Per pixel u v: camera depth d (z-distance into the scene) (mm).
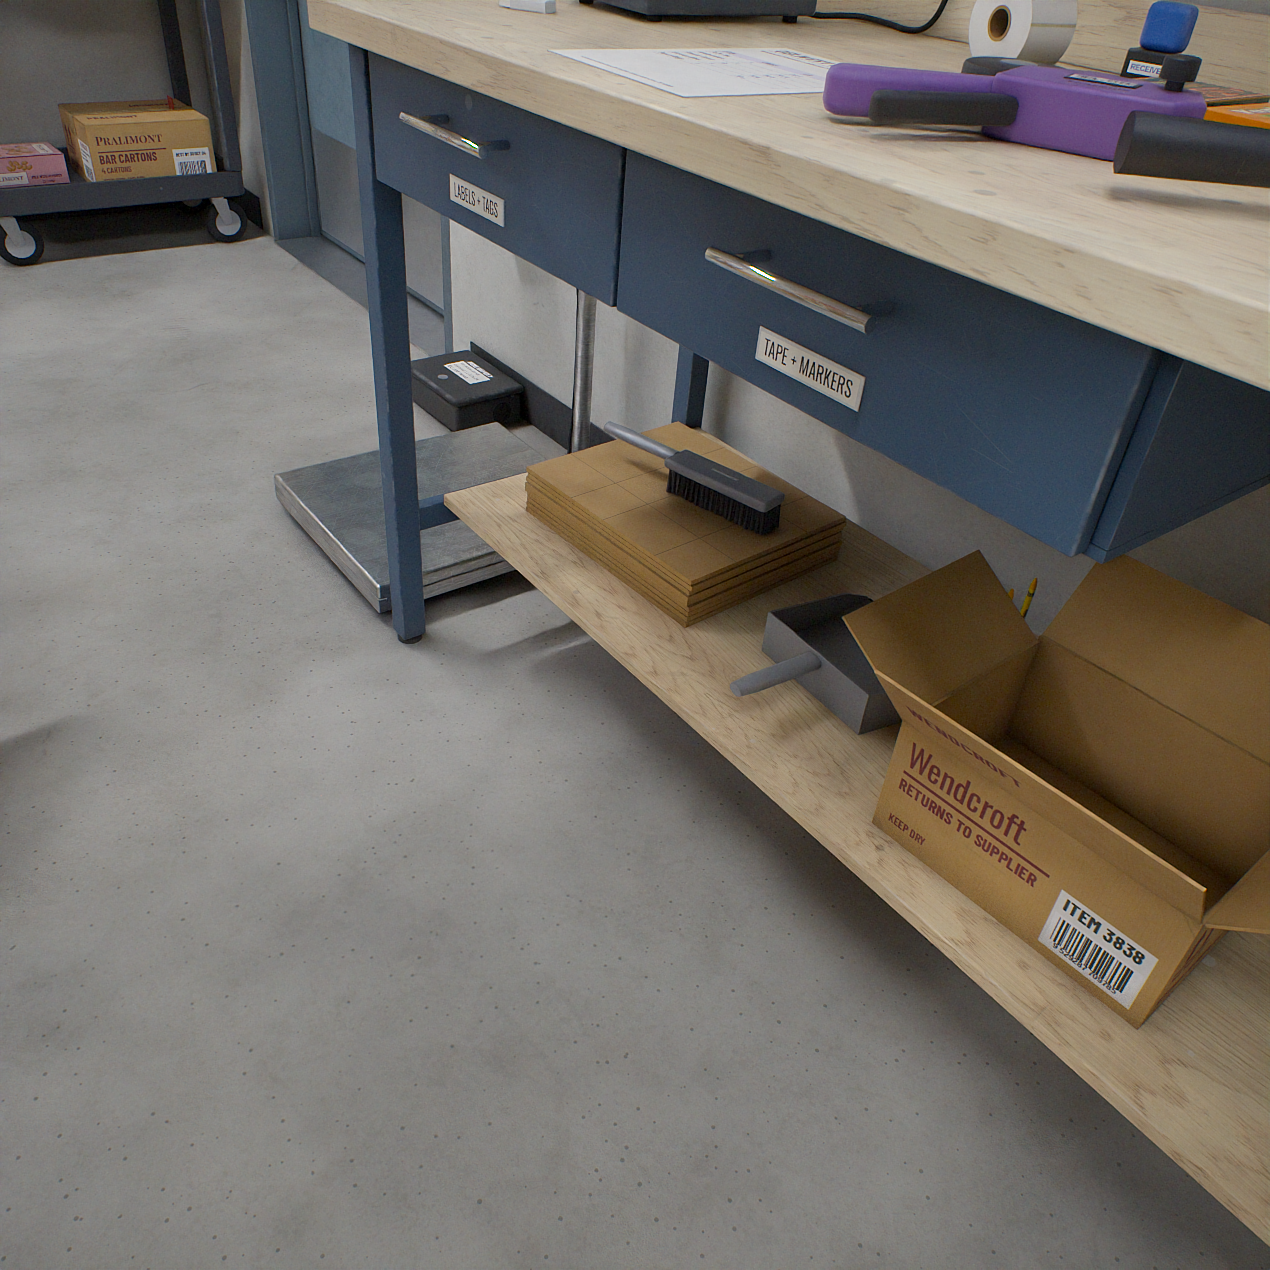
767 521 1393
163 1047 1102
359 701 1567
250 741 1481
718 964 1238
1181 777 1056
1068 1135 1098
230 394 2381
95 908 1236
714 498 1429
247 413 2310
